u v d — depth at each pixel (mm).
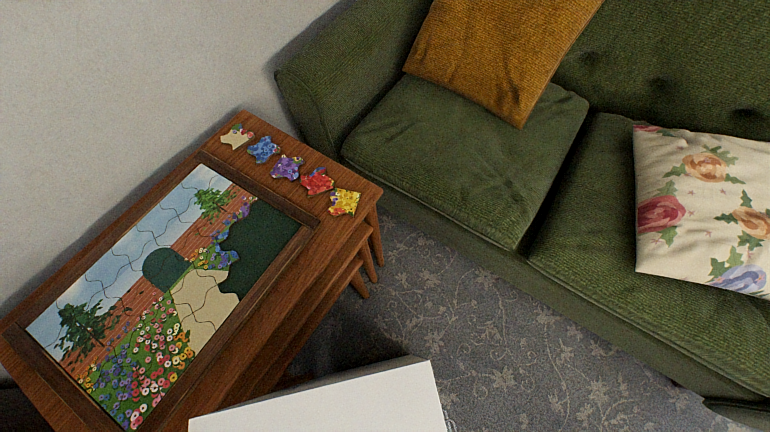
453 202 690
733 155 580
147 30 488
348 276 625
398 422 297
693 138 620
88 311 474
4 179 435
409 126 781
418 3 824
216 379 442
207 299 479
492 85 740
